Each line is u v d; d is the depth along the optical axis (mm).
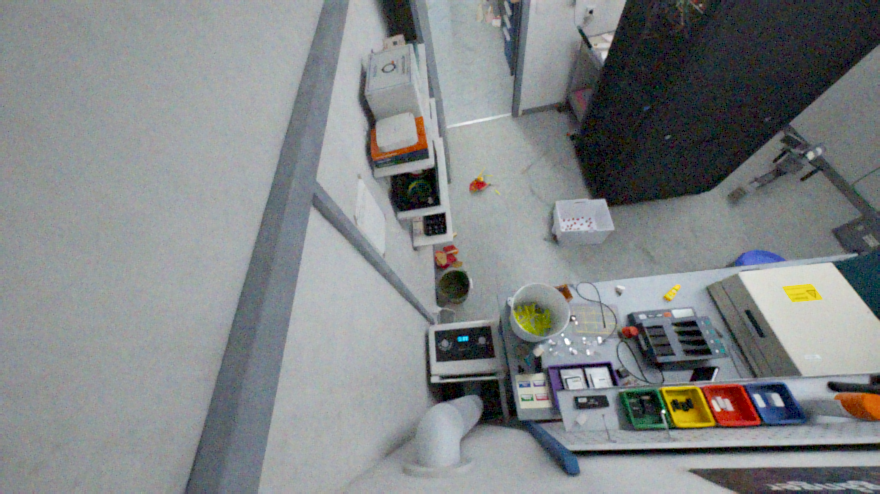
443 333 1710
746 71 1501
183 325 352
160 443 311
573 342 1403
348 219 818
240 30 525
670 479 571
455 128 3593
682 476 584
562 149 3094
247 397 375
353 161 997
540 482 599
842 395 758
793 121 2577
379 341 1007
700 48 1377
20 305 229
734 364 1235
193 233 382
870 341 1027
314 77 709
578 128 2980
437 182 1402
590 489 545
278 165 574
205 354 375
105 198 293
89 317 269
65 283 256
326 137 814
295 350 554
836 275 1140
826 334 1061
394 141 1067
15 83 243
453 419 822
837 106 2269
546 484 586
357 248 916
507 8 3391
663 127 1806
